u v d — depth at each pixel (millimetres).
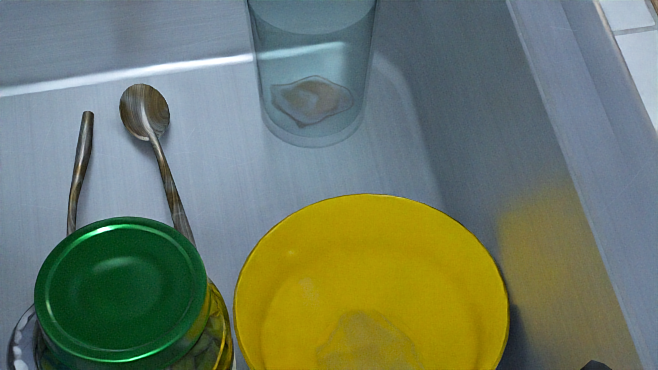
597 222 496
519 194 579
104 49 751
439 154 709
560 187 526
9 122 744
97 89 759
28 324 664
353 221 650
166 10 738
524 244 579
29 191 715
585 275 509
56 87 760
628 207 499
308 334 651
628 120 523
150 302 517
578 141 518
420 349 651
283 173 724
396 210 645
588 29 552
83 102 753
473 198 652
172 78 765
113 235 535
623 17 563
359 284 663
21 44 737
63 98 755
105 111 750
